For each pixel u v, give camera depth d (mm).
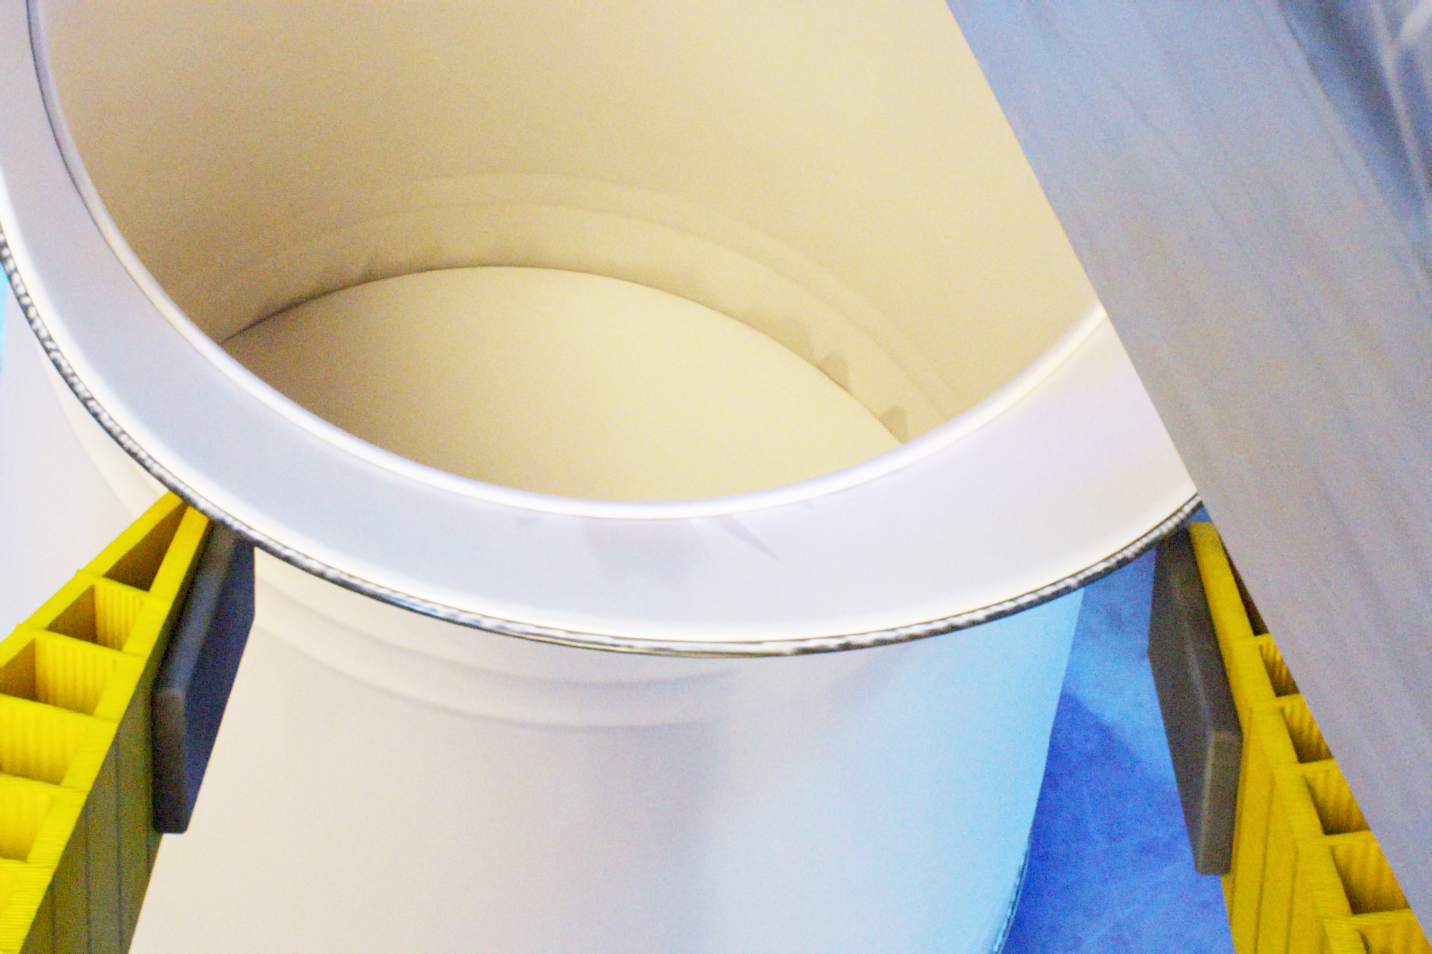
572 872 359
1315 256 60
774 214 485
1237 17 59
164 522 242
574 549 260
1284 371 66
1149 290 75
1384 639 67
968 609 224
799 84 441
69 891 194
